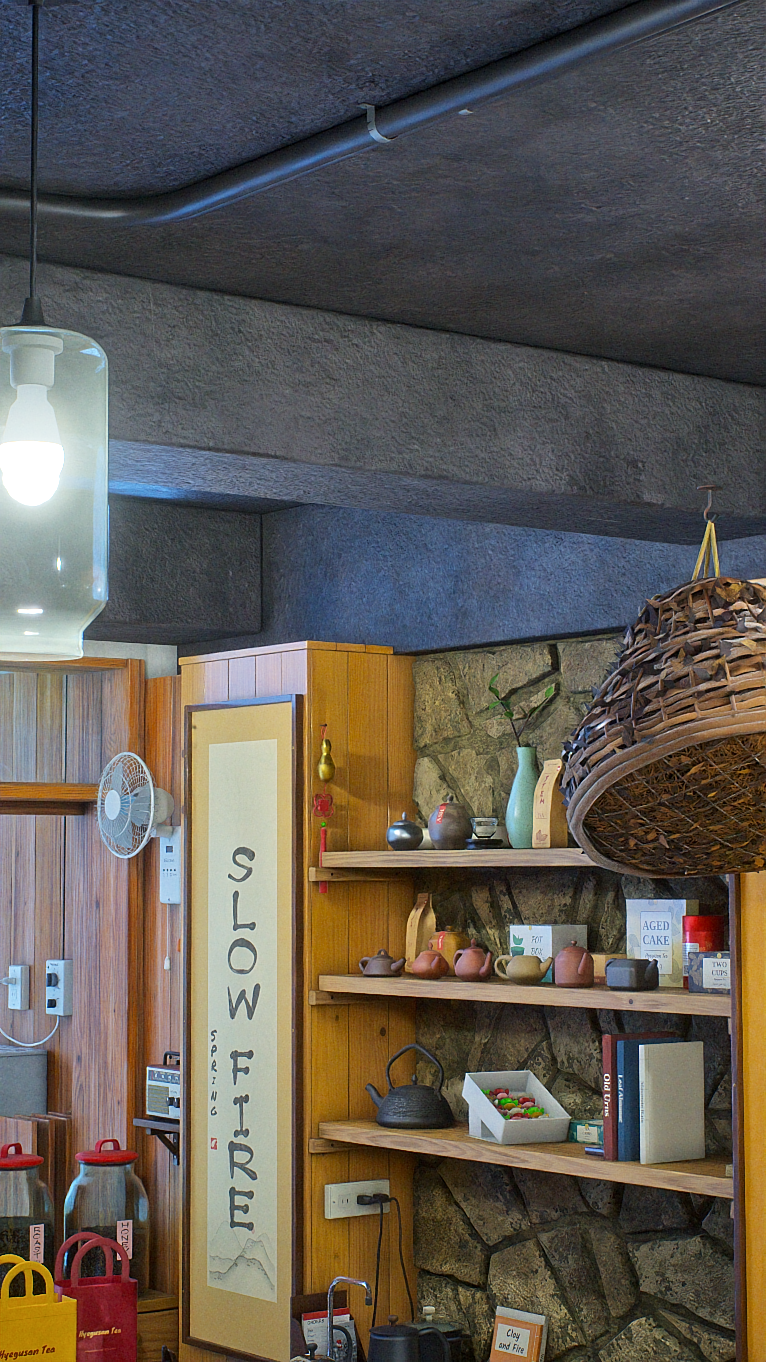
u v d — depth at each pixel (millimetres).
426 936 5241
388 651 5408
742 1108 4144
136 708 6053
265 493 3998
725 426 4267
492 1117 4799
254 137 2874
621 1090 4493
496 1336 5055
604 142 2898
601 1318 4864
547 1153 4611
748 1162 4132
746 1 2370
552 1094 4997
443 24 2493
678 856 3808
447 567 5276
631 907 4742
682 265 3487
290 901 5263
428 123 2712
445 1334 5072
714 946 4533
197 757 5591
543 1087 4917
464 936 5173
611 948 4893
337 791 5300
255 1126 5330
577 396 4052
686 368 4200
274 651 5368
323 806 5252
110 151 2928
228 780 5482
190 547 5726
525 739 5154
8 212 3071
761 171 3020
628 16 2418
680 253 3419
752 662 3583
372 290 3631
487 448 3922
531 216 3224
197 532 5741
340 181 3058
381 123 2740
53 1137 6184
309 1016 5214
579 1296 4918
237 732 5462
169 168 2999
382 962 5113
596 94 2719
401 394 3819
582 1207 4922
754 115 2796
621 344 4007
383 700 5396
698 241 3354
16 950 6836
